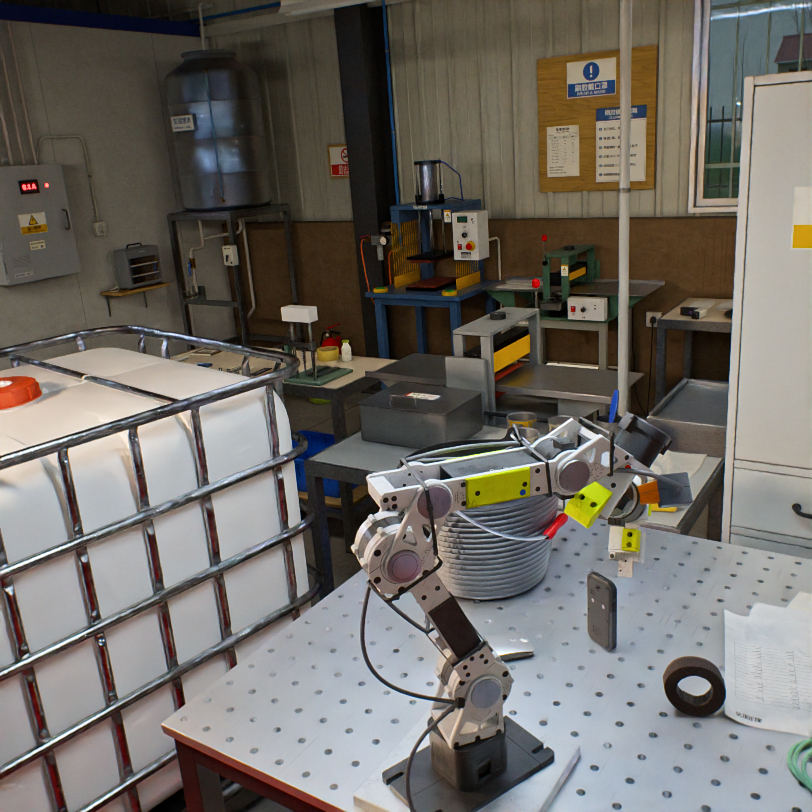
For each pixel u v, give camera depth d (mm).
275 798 1196
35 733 1763
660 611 1493
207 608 2052
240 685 1369
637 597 1543
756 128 1774
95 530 1766
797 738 1166
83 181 5436
